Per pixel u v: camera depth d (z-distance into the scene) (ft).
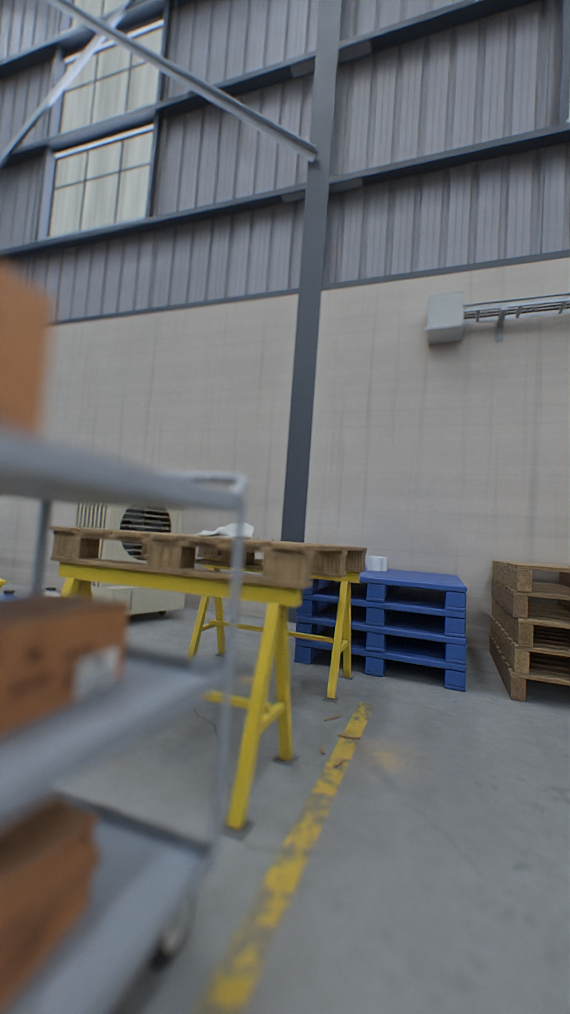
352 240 14.486
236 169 16.403
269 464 14.041
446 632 8.094
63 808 2.362
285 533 13.627
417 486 12.418
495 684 8.492
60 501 3.110
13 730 1.909
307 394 13.808
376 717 6.421
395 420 12.802
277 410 14.121
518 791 4.699
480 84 13.633
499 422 11.847
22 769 1.616
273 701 6.754
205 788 4.326
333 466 13.311
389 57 14.640
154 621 12.033
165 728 5.571
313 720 6.148
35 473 1.419
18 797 1.387
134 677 2.691
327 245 14.776
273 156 15.826
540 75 13.056
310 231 14.300
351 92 15.107
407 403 12.730
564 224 12.433
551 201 12.533
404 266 13.817
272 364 14.335
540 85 13.030
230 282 16.068
